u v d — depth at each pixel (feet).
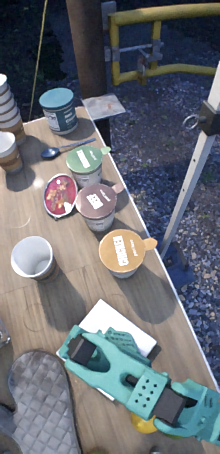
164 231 4.682
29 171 2.357
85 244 1.975
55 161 2.396
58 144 2.506
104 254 1.563
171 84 6.904
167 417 0.687
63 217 2.098
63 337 1.658
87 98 3.047
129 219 2.058
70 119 2.436
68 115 2.377
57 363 1.524
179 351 1.577
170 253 4.231
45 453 1.241
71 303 1.767
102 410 1.428
